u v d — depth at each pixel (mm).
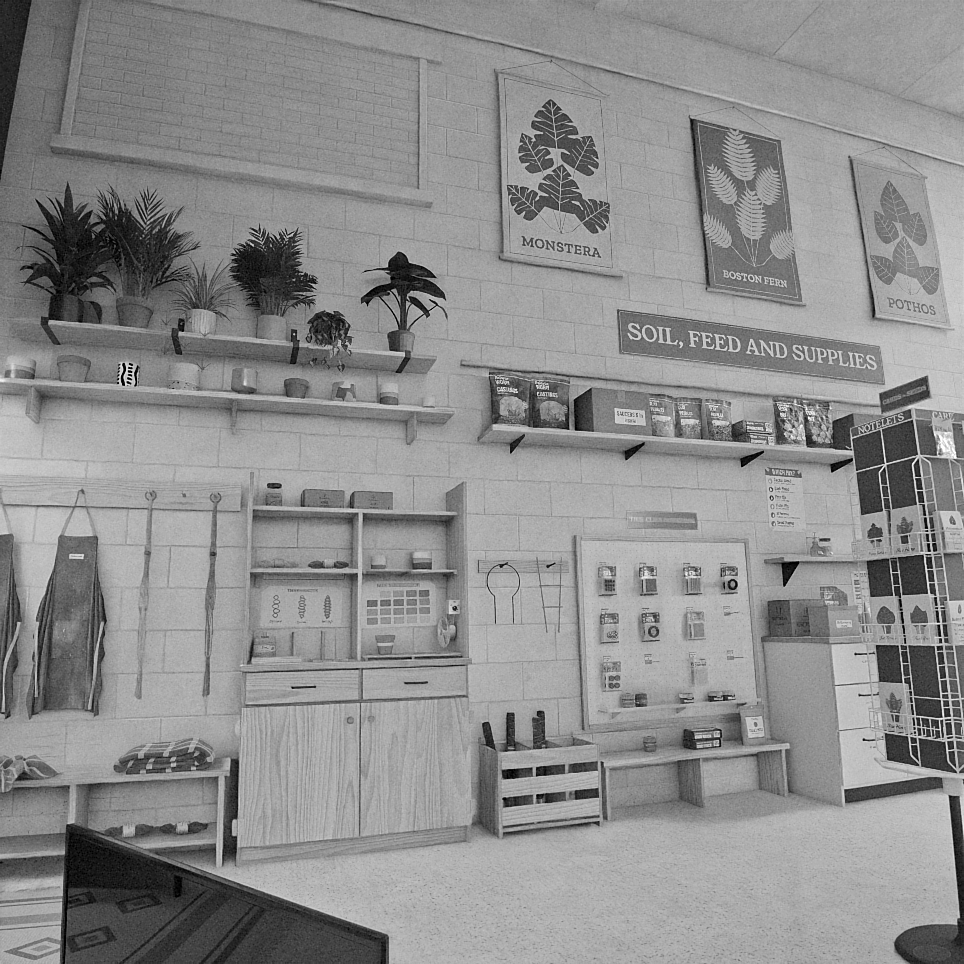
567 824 3532
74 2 3871
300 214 4050
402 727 3357
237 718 3452
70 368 3361
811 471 4844
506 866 3024
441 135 4442
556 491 4217
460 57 4603
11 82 3610
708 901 2575
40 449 3404
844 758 3820
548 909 2550
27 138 3655
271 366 3834
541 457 4229
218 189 3928
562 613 4082
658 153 4966
